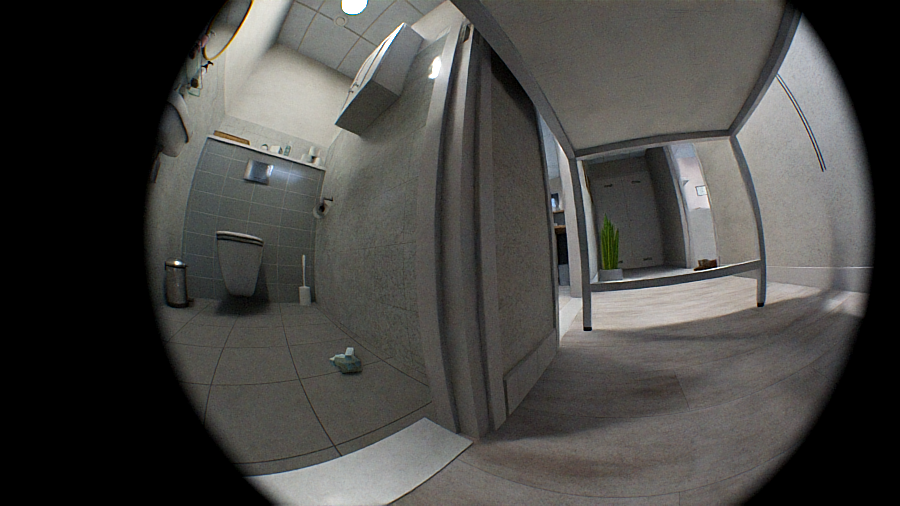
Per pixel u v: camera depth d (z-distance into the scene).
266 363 0.229
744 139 0.719
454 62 0.385
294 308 0.845
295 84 0.984
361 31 1.047
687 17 0.178
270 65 0.619
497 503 0.094
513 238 0.454
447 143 0.342
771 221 0.588
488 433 0.254
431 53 0.738
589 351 0.594
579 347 0.642
